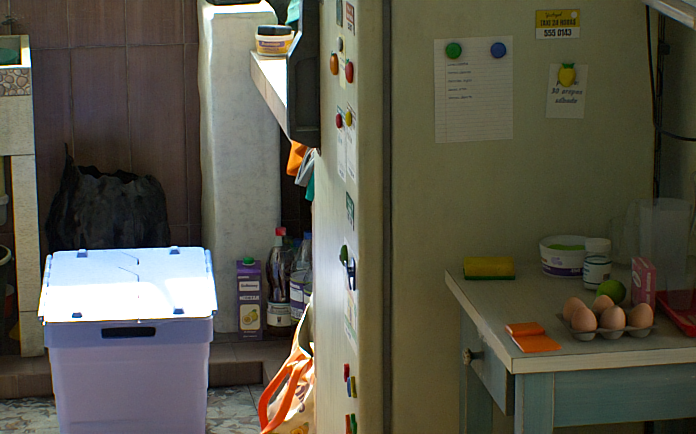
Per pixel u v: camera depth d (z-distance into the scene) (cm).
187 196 622.4
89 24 603.9
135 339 487.9
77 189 584.8
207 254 537.7
